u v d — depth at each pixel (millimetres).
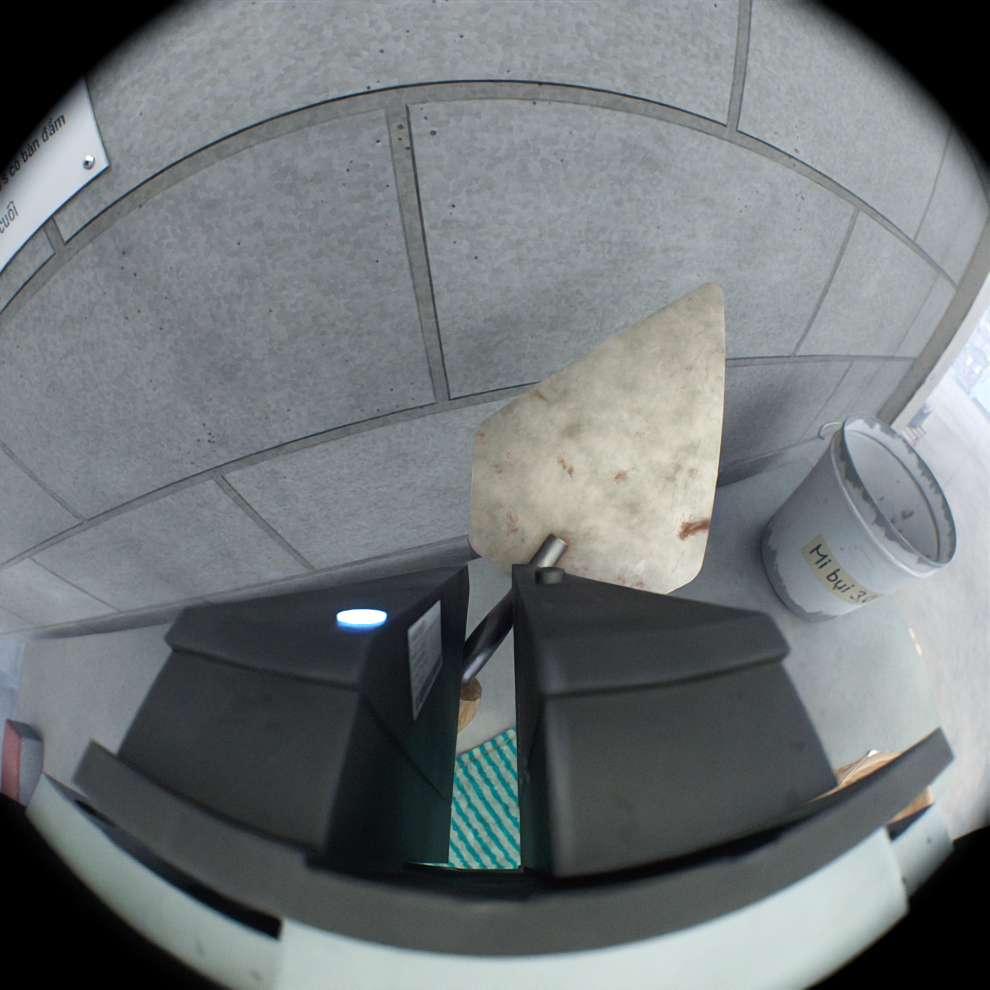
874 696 242
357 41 57
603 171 136
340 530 336
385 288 168
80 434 142
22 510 142
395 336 195
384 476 293
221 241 112
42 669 245
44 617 274
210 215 99
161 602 348
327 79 69
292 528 311
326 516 313
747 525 406
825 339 283
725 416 359
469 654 95
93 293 89
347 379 208
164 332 132
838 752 218
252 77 54
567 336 228
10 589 191
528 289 192
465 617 106
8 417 90
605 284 199
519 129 112
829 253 186
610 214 159
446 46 69
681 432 133
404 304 180
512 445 148
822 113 79
